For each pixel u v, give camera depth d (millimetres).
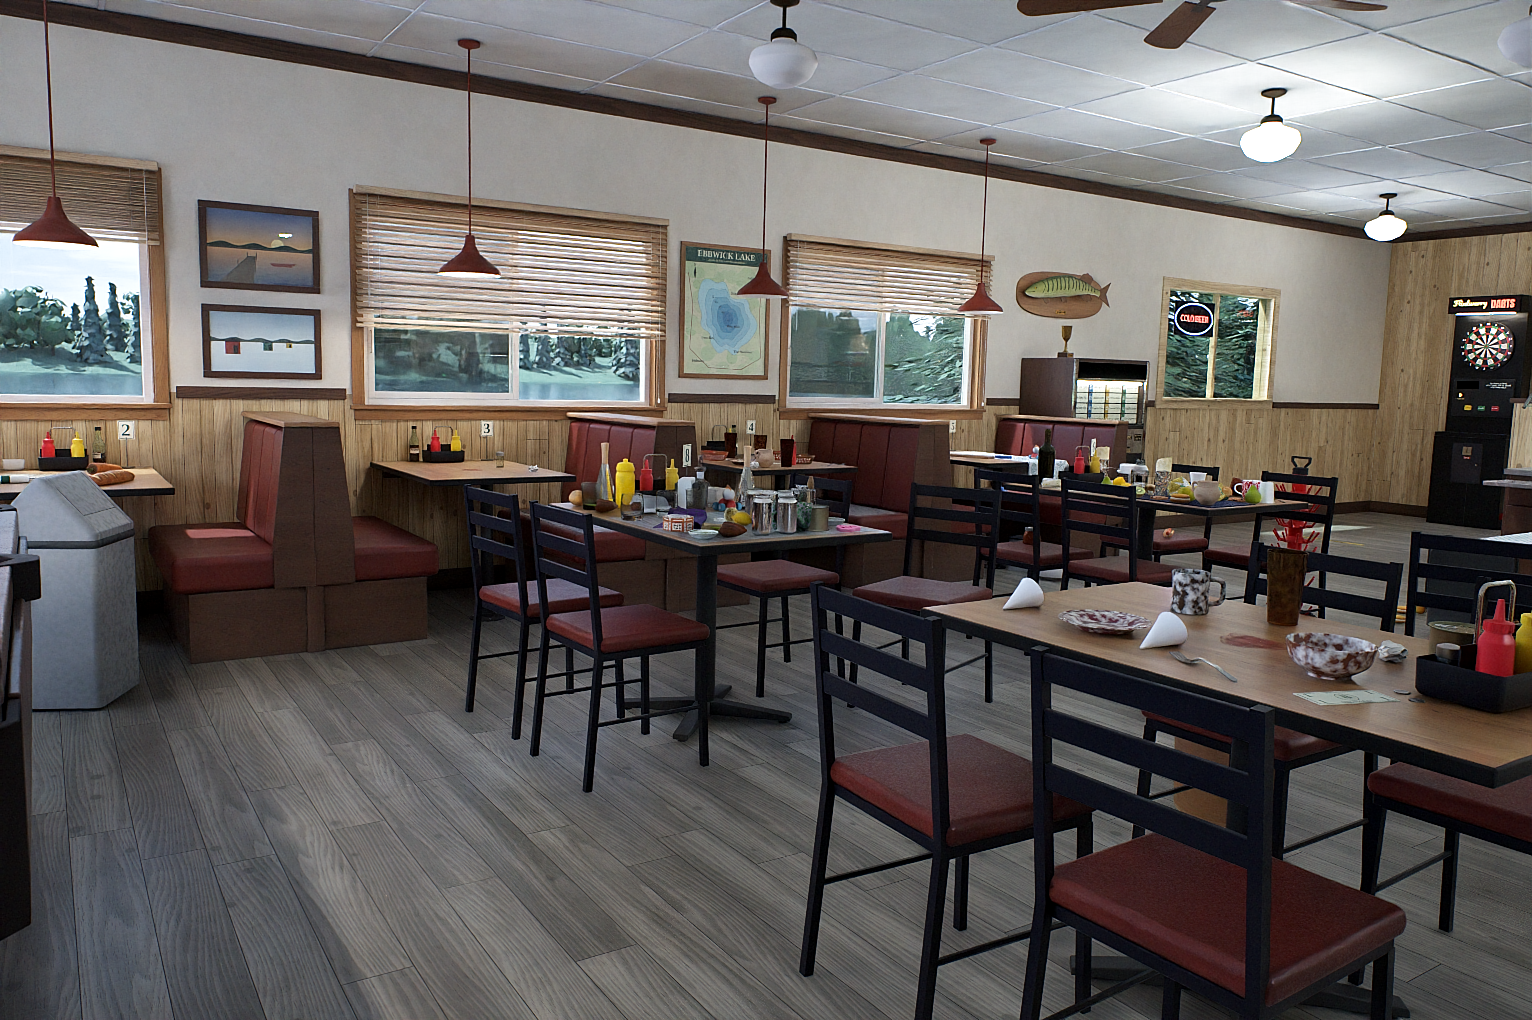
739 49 5587
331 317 5918
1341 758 3836
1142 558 5429
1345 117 6667
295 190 5754
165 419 5532
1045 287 8651
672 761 3643
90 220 5238
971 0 4788
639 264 6807
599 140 6637
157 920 2521
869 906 2672
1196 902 1716
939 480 6835
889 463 6946
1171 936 1623
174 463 5586
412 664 4760
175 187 5457
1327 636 2073
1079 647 2178
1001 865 2918
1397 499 11583
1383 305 11560
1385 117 6643
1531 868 2980
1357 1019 2242
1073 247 8948
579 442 6550
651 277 6853
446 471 5621
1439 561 5949
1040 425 8290
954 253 8163
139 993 2228
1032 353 8824
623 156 6732
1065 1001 2281
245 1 5036
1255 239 10247
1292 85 5997
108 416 5396
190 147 5473
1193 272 9809
